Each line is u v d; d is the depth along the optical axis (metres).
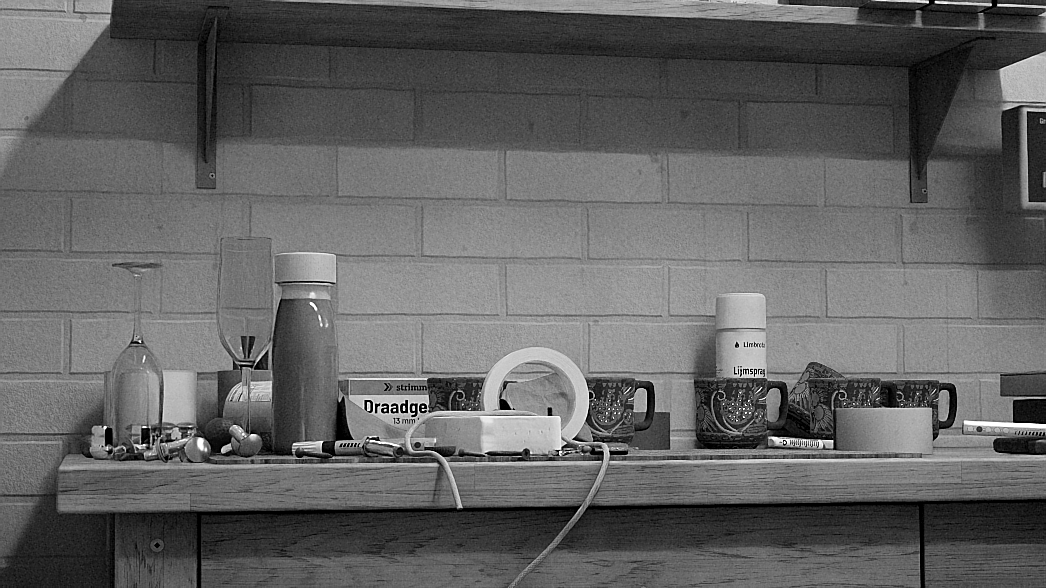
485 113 2.598
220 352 2.504
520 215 2.600
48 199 2.470
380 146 2.565
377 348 2.548
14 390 2.446
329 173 2.549
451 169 2.584
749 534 1.860
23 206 2.463
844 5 2.489
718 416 2.409
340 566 1.775
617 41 2.536
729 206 2.664
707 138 2.663
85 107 2.487
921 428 2.058
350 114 2.559
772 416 2.658
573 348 2.604
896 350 2.703
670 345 2.634
